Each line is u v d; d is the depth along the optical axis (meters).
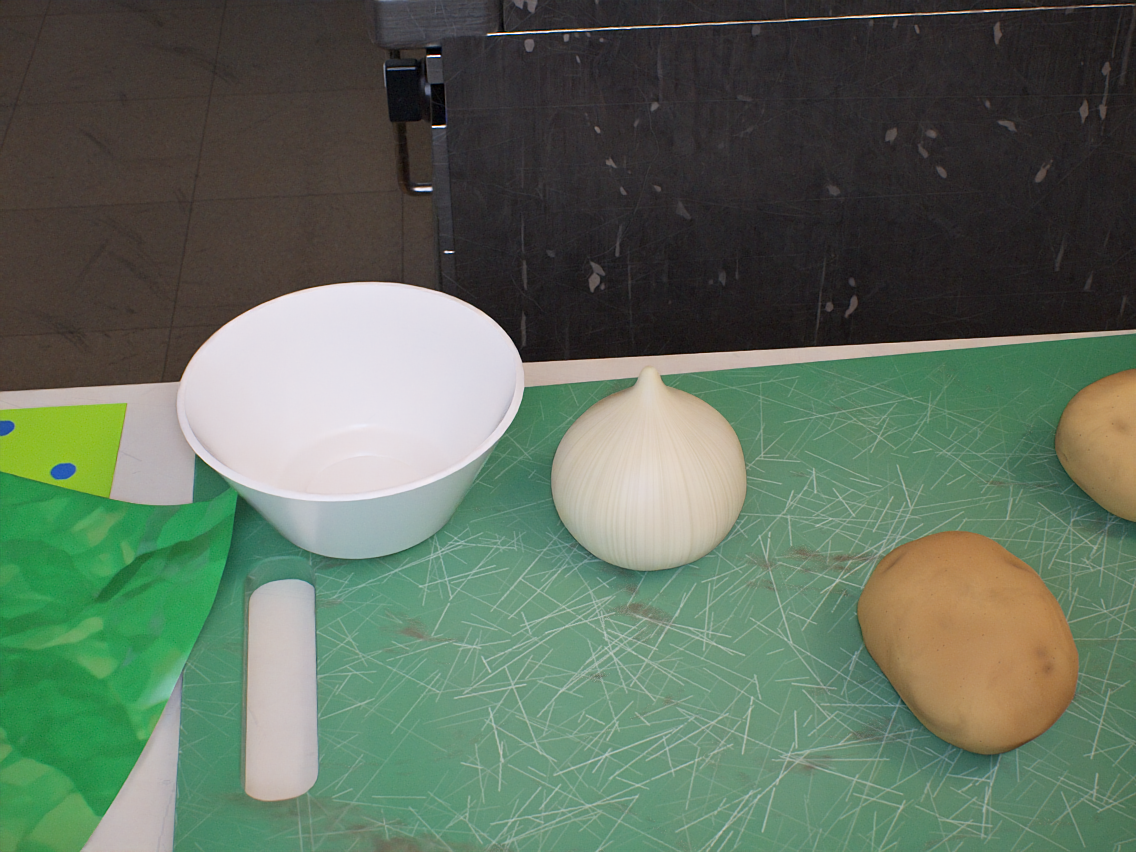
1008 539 0.678
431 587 0.663
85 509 0.713
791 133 1.140
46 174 2.607
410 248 2.444
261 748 0.622
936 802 0.583
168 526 0.695
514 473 0.712
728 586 0.661
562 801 0.586
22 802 0.602
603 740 0.606
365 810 0.585
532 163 1.141
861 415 0.737
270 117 2.724
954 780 0.590
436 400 0.708
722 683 0.625
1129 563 0.667
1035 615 0.576
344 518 0.625
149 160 2.632
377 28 1.073
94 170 2.613
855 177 1.165
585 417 0.657
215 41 2.915
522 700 0.620
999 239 1.206
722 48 1.096
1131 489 0.656
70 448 0.746
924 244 1.204
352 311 0.708
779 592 0.659
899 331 1.252
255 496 0.624
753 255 1.200
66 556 0.694
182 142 2.671
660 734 0.607
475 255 1.184
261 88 2.793
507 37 1.081
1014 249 1.212
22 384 2.226
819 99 1.125
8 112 2.747
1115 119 1.150
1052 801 0.583
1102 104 1.142
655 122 1.127
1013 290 1.235
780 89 1.118
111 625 0.663
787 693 0.621
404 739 0.607
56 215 2.522
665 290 1.214
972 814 0.580
